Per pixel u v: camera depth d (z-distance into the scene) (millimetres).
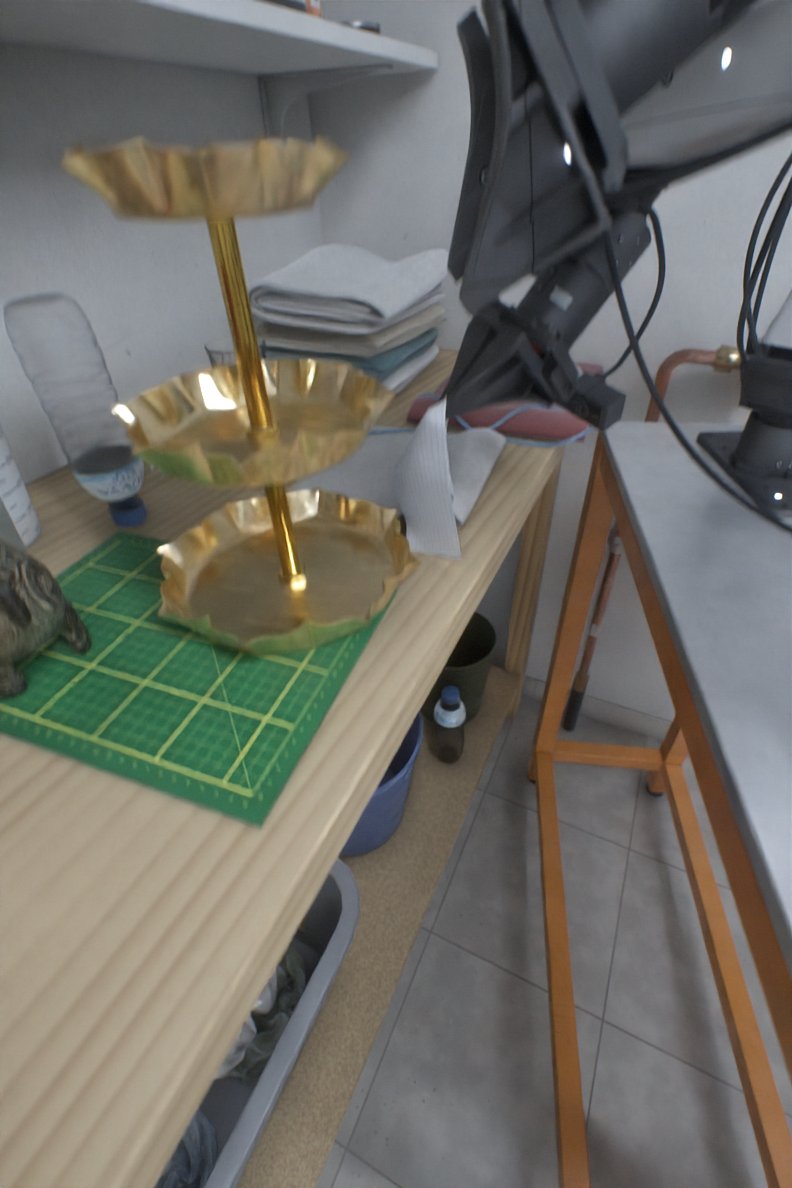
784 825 309
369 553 498
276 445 376
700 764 384
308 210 959
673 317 851
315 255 821
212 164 238
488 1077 893
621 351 910
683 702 421
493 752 1371
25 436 625
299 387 440
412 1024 950
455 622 443
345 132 895
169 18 443
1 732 357
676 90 319
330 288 744
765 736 356
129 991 246
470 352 426
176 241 738
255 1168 696
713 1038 925
